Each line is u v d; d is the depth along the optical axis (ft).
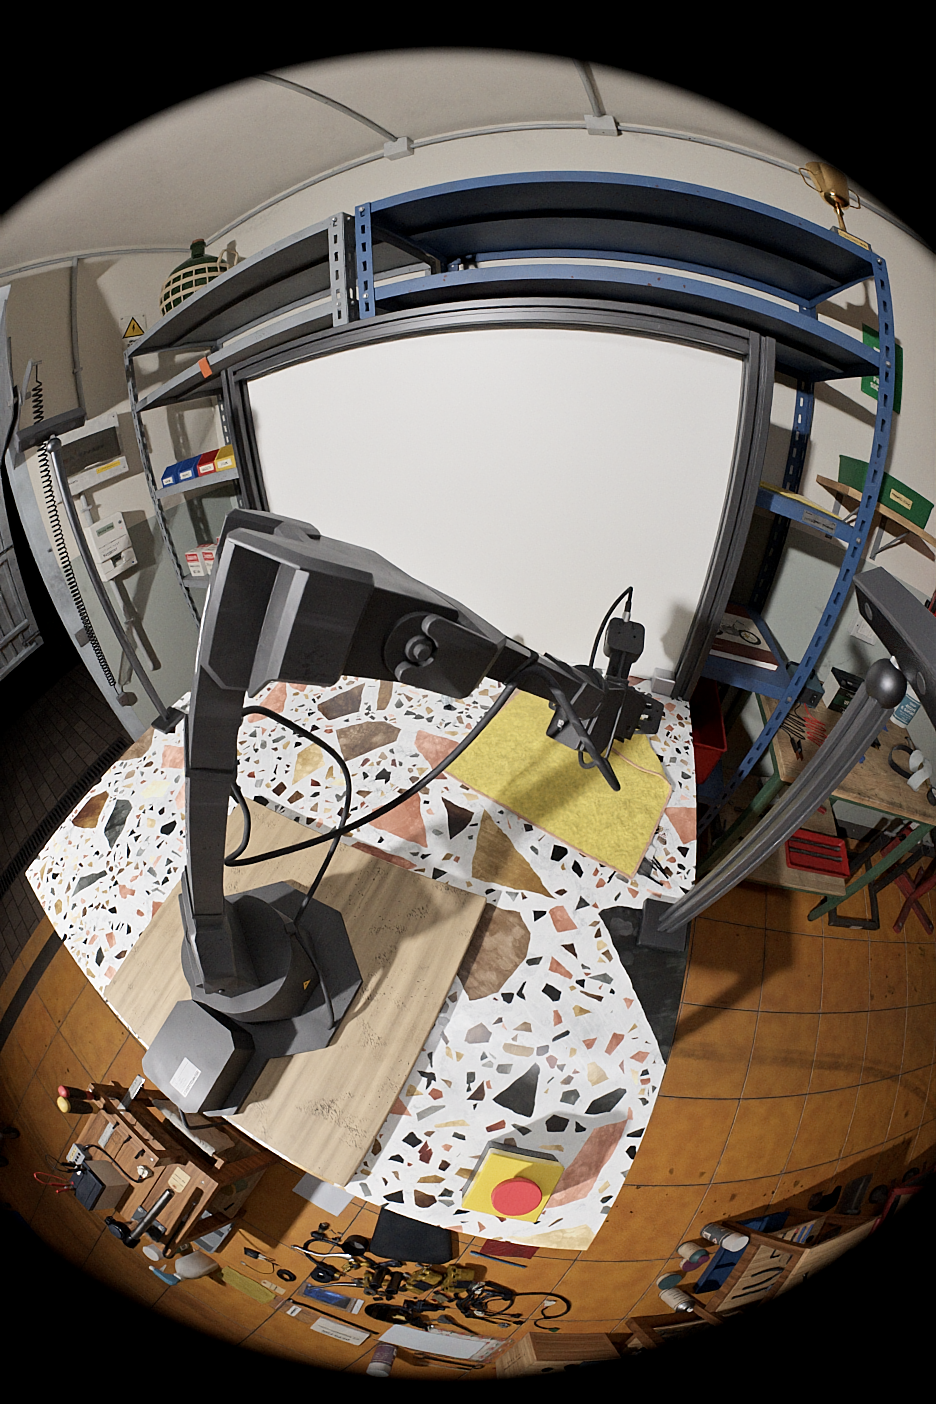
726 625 2.605
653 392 1.248
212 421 3.835
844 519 1.878
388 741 2.017
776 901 3.554
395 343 1.465
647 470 1.531
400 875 1.413
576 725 0.685
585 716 0.944
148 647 4.282
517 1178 0.491
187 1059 0.693
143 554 3.779
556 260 1.623
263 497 2.415
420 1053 0.956
